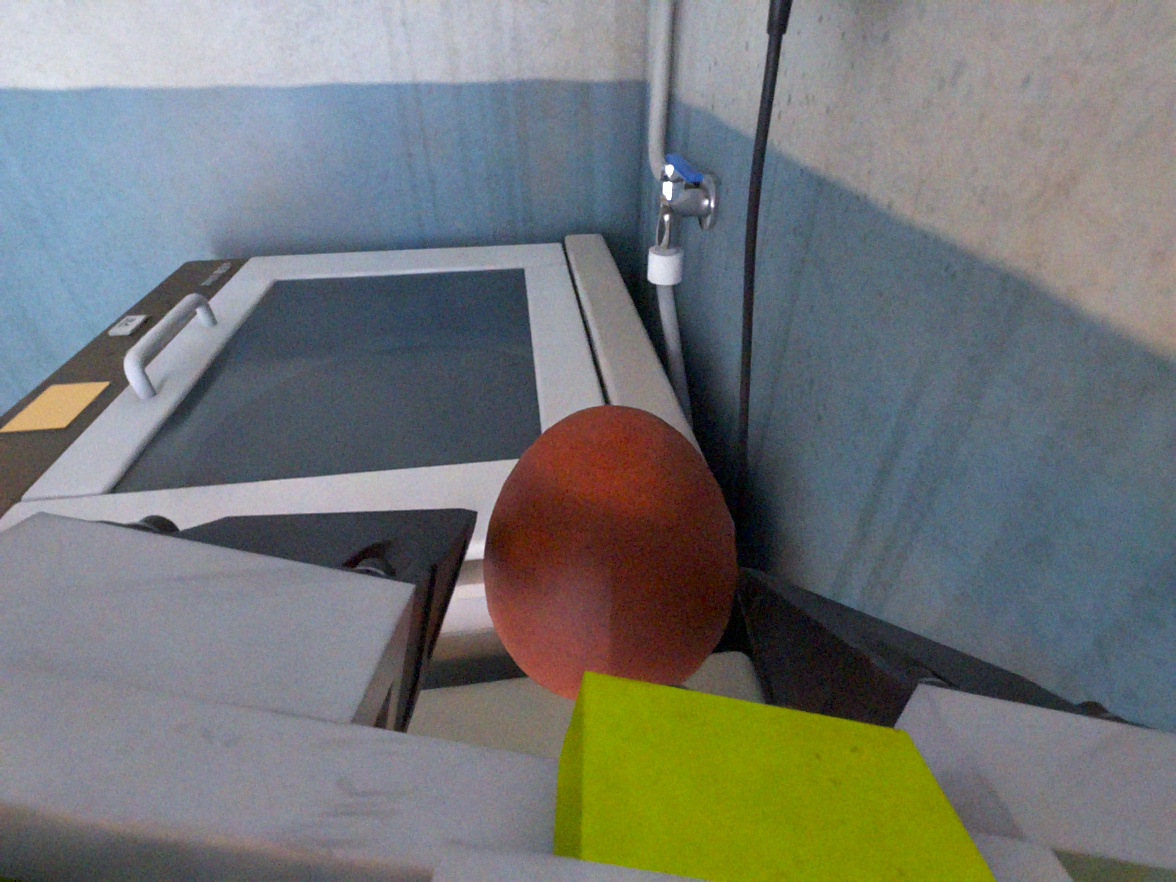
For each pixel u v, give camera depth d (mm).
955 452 262
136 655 51
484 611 386
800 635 105
